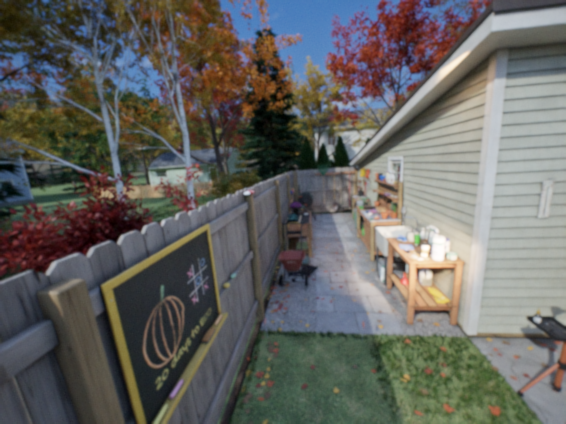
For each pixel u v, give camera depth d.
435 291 2.978
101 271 0.909
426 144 3.374
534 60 1.982
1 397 0.599
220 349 1.958
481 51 2.023
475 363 2.245
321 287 3.833
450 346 2.471
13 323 0.634
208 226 1.711
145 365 1.049
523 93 2.039
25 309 0.663
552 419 1.712
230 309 2.218
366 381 2.151
